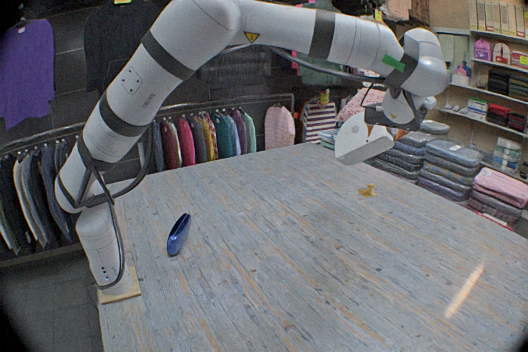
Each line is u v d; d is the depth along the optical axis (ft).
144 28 4.119
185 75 0.979
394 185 3.771
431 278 1.980
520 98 6.201
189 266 2.254
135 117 1.076
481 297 1.627
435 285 1.892
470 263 2.056
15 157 3.794
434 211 3.031
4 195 3.063
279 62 6.334
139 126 1.131
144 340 1.459
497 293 1.605
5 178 3.201
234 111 5.886
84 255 5.790
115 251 1.727
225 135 5.652
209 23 0.830
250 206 3.277
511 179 3.377
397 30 9.447
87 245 1.556
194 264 2.284
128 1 3.641
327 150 5.265
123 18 3.808
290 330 1.646
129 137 1.164
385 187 3.716
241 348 1.498
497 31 6.248
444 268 2.067
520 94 6.174
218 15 0.819
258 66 5.107
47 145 4.006
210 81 4.714
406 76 1.022
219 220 2.980
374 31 0.943
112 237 1.704
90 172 1.199
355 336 1.553
